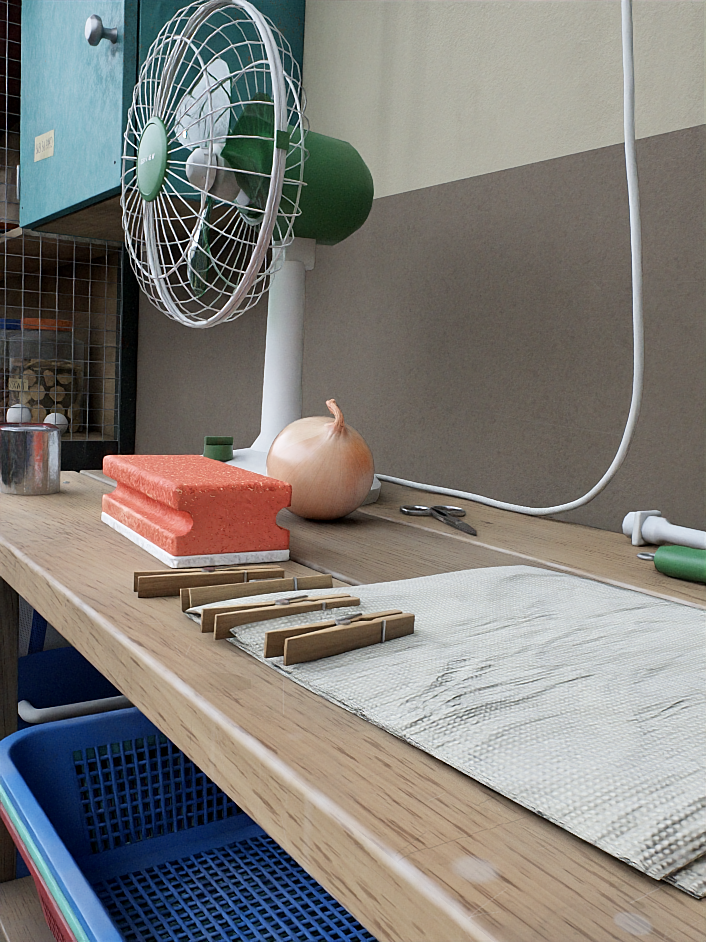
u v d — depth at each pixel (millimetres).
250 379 1221
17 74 1838
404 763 248
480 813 221
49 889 540
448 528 635
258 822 253
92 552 494
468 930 178
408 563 510
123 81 969
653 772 238
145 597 406
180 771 776
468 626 376
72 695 992
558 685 306
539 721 272
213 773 277
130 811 746
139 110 982
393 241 942
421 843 206
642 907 185
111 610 382
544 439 767
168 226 1247
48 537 528
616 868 200
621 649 352
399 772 242
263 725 269
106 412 1701
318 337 1072
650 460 676
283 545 495
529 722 271
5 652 726
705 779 235
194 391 1378
